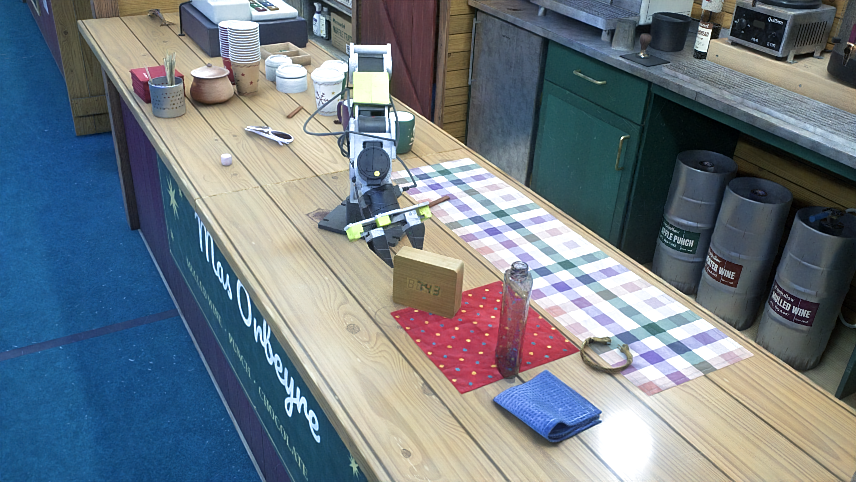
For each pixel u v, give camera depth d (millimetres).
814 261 2599
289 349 1296
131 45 2691
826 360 2863
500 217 1706
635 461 1090
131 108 2230
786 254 2698
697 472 1077
